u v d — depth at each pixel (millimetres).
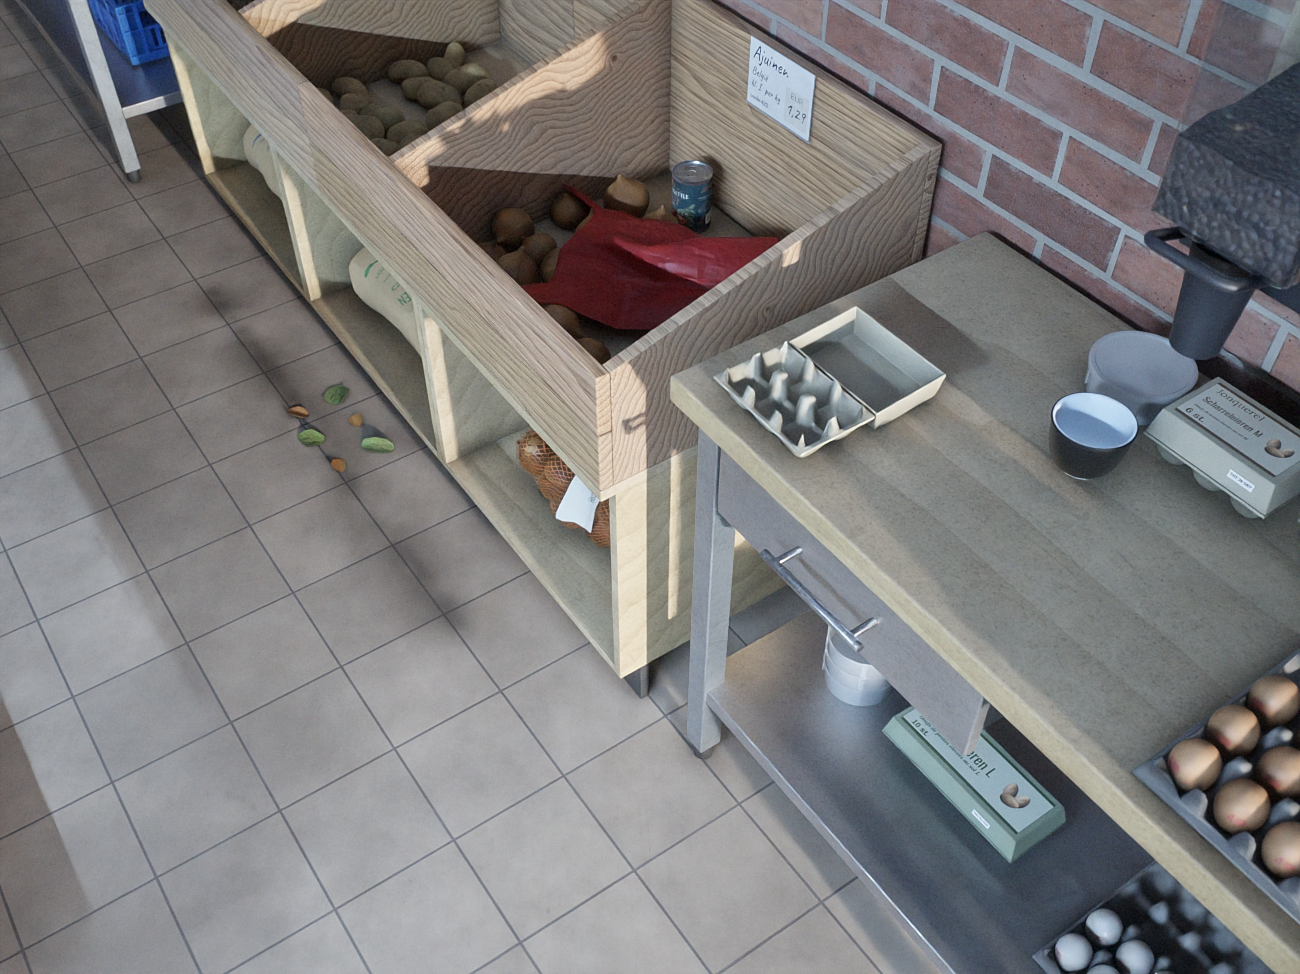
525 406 1859
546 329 1679
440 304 1984
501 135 2043
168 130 3444
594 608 2167
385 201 1999
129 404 2689
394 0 2452
